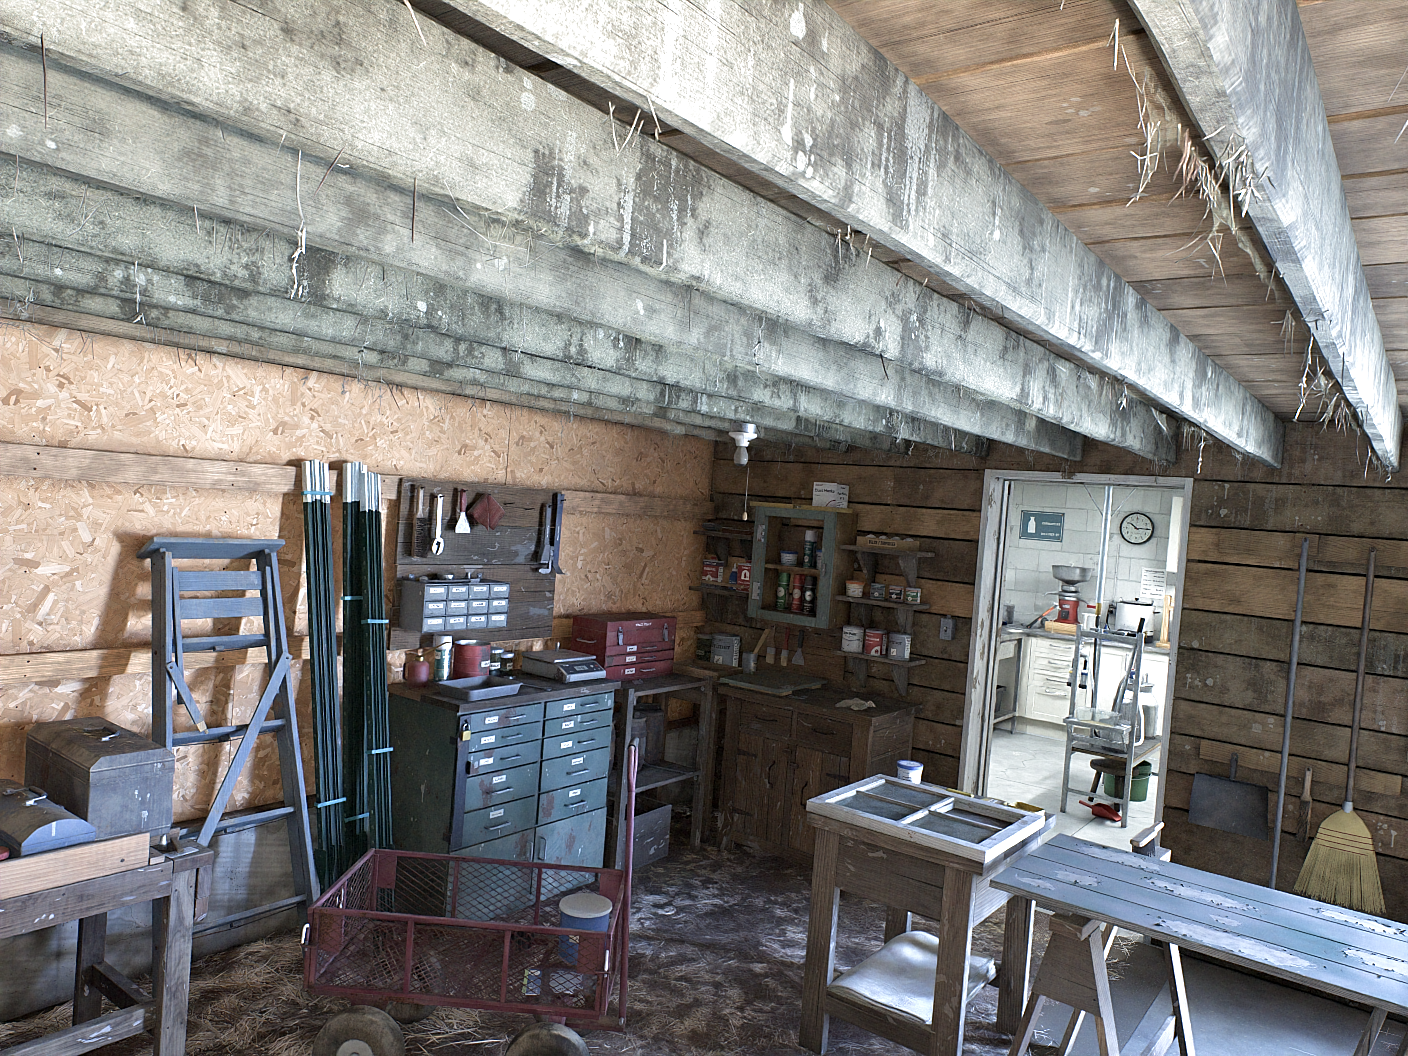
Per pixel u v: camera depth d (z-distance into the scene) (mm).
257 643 3479
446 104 1121
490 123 1173
